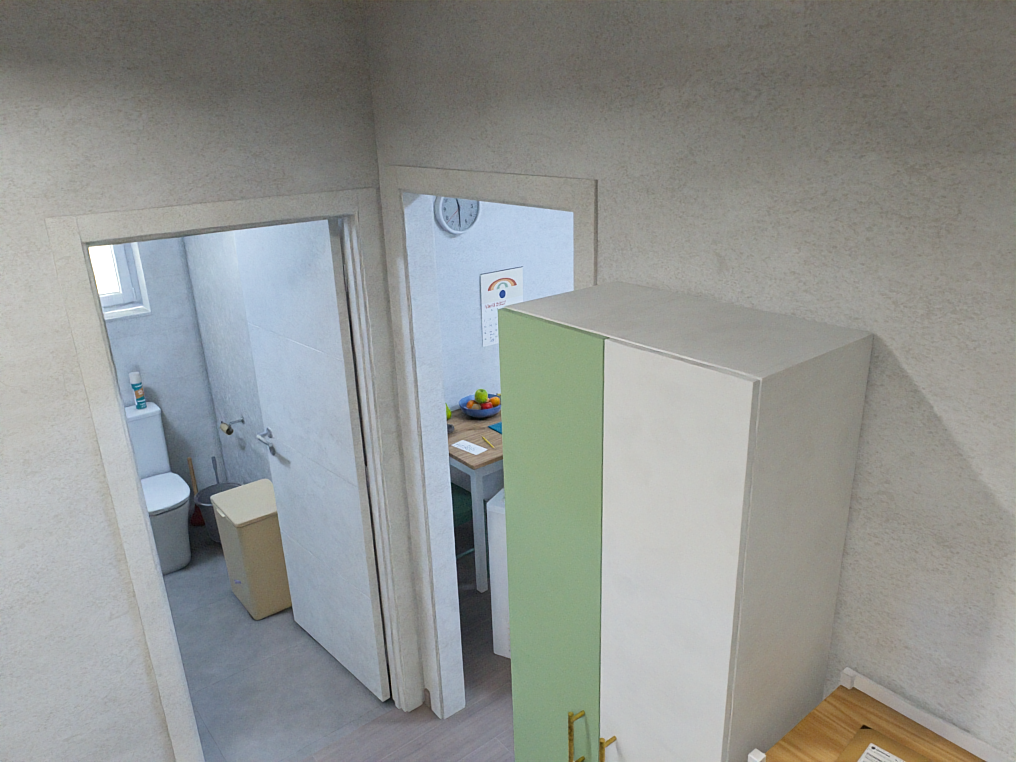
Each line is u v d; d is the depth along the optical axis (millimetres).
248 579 3623
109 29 1876
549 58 1728
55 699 2203
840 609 1479
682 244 1563
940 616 1322
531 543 1616
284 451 3241
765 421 1120
